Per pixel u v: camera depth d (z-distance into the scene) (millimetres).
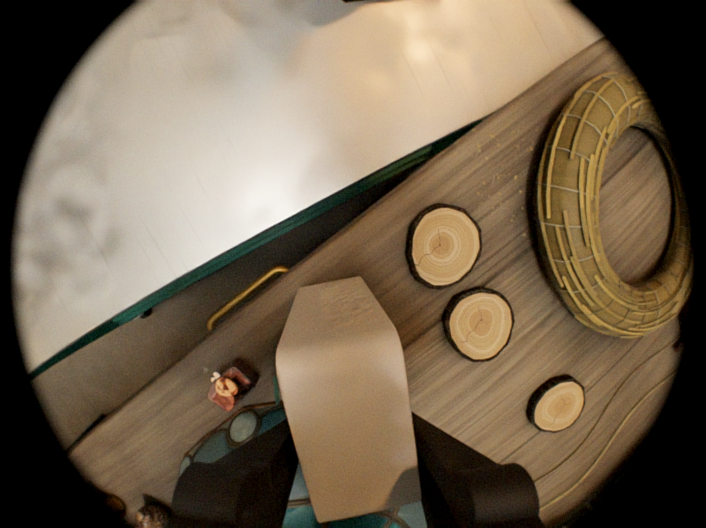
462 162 201
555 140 182
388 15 247
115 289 261
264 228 266
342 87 254
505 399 235
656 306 196
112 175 245
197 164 252
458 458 97
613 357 242
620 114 170
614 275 193
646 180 218
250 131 252
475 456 98
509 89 267
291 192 264
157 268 262
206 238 262
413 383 223
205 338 210
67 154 236
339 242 201
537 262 218
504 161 204
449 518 99
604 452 262
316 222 1062
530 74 267
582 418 249
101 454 209
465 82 263
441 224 198
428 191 202
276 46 242
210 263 835
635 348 244
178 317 1066
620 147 211
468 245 202
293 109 253
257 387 212
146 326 1059
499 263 215
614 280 190
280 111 252
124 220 252
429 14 249
